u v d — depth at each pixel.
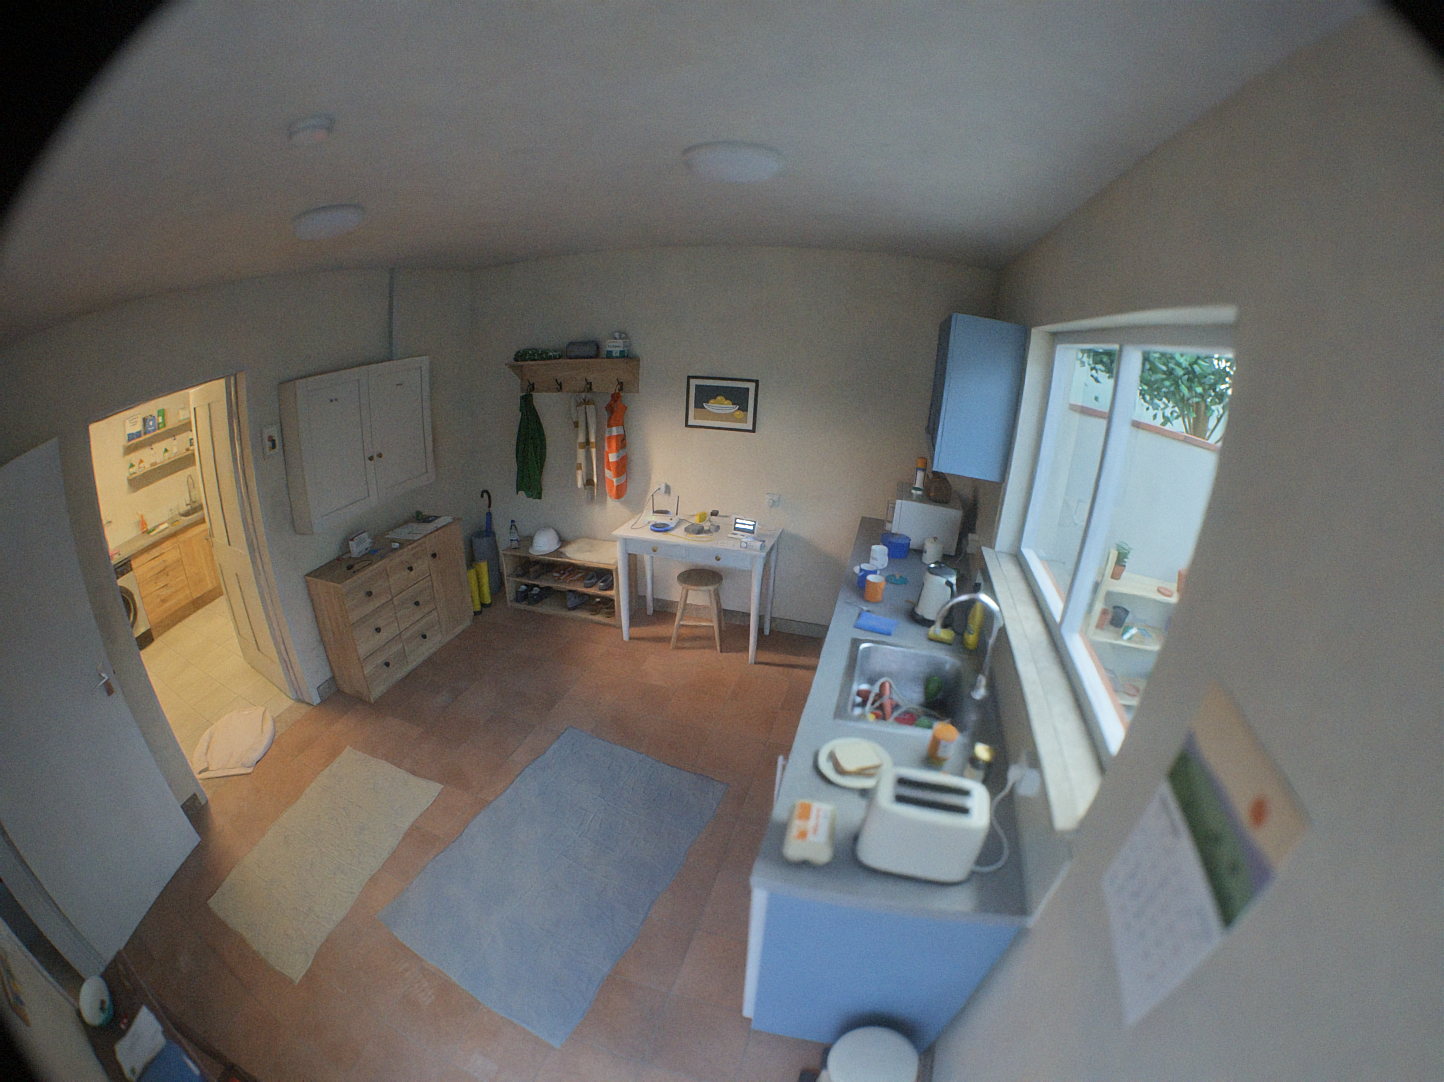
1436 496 0.228
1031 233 1.726
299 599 2.536
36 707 0.666
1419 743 0.235
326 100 0.473
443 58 0.501
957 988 1.246
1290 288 0.412
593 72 0.703
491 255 2.785
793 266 2.967
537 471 3.791
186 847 1.499
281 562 2.359
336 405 2.340
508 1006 1.505
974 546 2.811
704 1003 1.655
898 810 1.121
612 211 2.008
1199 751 0.622
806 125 1.039
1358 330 0.303
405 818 2.169
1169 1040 0.450
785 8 0.500
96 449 2.082
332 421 2.345
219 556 2.525
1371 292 0.263
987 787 1.457
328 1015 1.217
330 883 1.735
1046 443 2.096
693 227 2.433
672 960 1.802
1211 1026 0.388
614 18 0.504
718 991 1.705
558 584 3.890
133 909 1.024
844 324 3.073
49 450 0.647
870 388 3.216
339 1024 1.205
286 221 1.062
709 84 0.809
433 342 3.171
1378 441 0.306
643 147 1.210
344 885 1.752
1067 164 0.957
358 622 2.654
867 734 1.645
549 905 1.936
